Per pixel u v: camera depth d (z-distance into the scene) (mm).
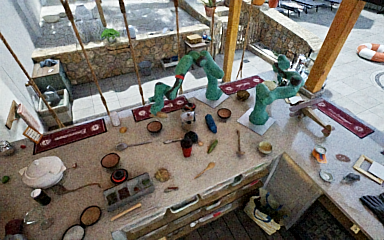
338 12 1811
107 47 3972
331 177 1556
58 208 1382
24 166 1629
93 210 1363
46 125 3191
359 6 1707
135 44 4163
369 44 5281
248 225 2174
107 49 3993
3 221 1320
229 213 2267
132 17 5201
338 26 1845
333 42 1927
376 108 3654
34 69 3392
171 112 2129
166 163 1661
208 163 1663
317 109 2182
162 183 1528
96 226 1299
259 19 5346
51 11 5379
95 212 1353
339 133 1920
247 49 5473
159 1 6250
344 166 1646
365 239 1404
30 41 3752
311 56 4024
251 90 2436
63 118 3278
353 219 1342
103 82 4229
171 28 4677
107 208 1329
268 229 2028
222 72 2008
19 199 1428
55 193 1400
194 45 4314
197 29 4559
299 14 7686
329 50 1984
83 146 1785
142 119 2042
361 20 7426
